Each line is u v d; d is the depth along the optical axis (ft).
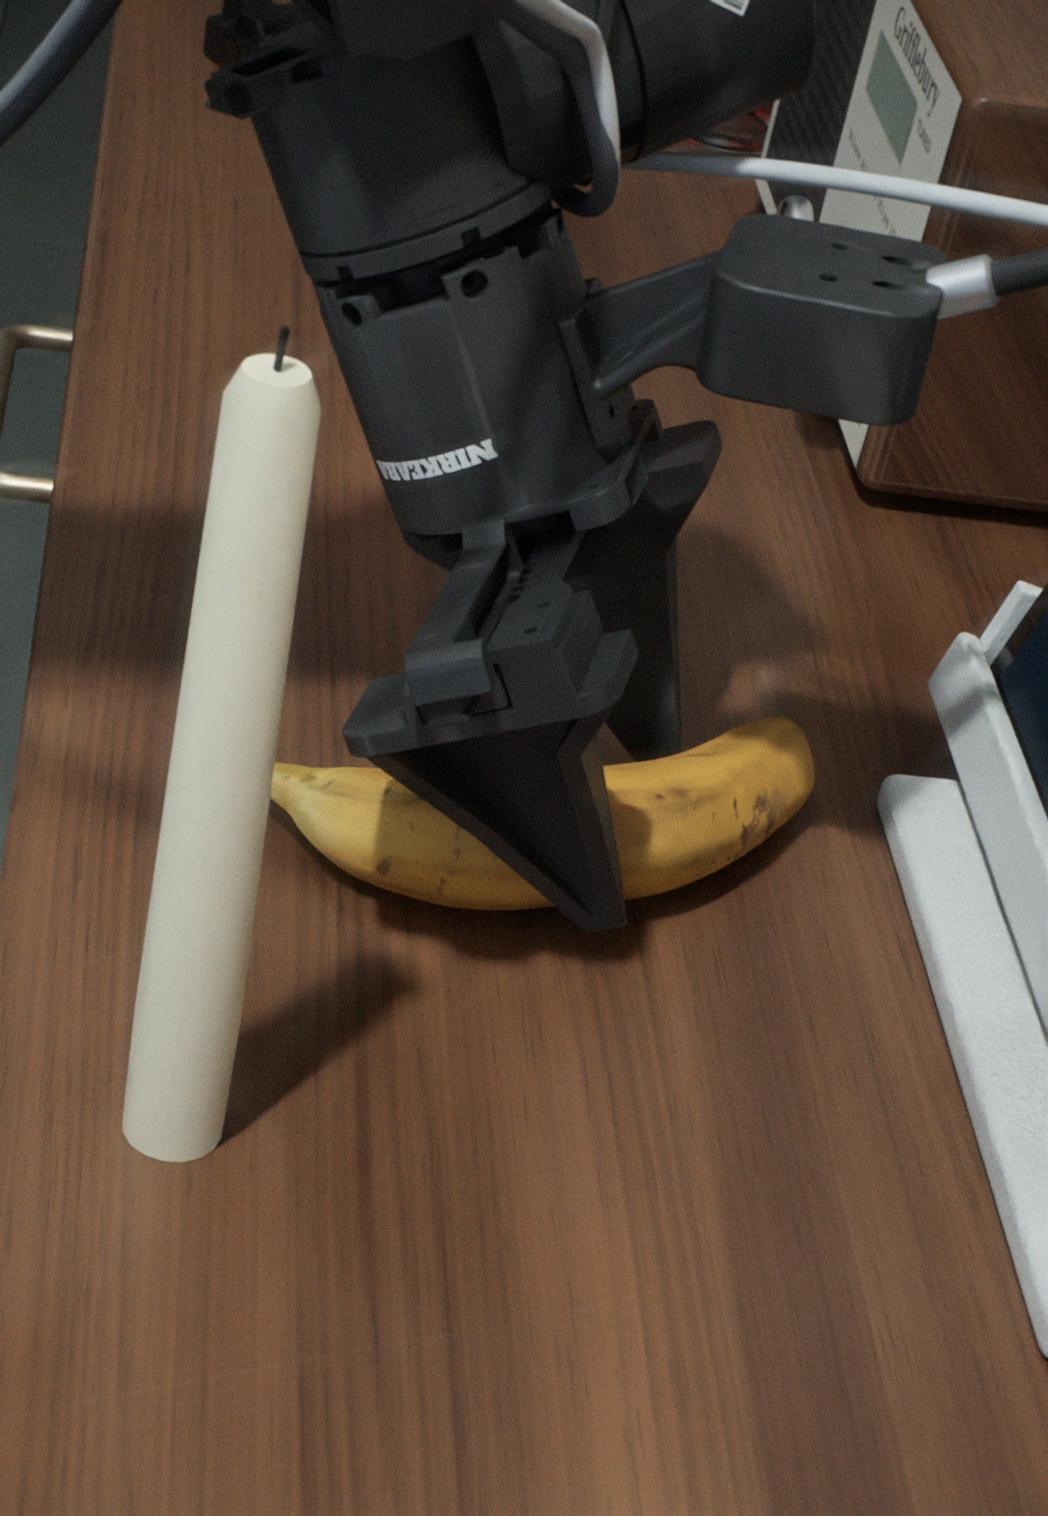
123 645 2.353
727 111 1.926
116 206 3.067
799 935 2.180
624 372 1.921
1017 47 2.629
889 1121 2.014
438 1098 1.951
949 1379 1.811
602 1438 1.719
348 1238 1.823
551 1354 1.769
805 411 1.873
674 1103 1.990
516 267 1.885
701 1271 1.854
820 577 2.654
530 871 2.039
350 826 2.084
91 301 2.868
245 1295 1.766
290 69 1.820
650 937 2.145
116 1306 1.740
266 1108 1.912
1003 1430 1.782
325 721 2.311
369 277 1.932
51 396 8.383
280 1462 1.660
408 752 1.962
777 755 2.224
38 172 9.685
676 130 1.915
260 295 2.947
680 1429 1.736
